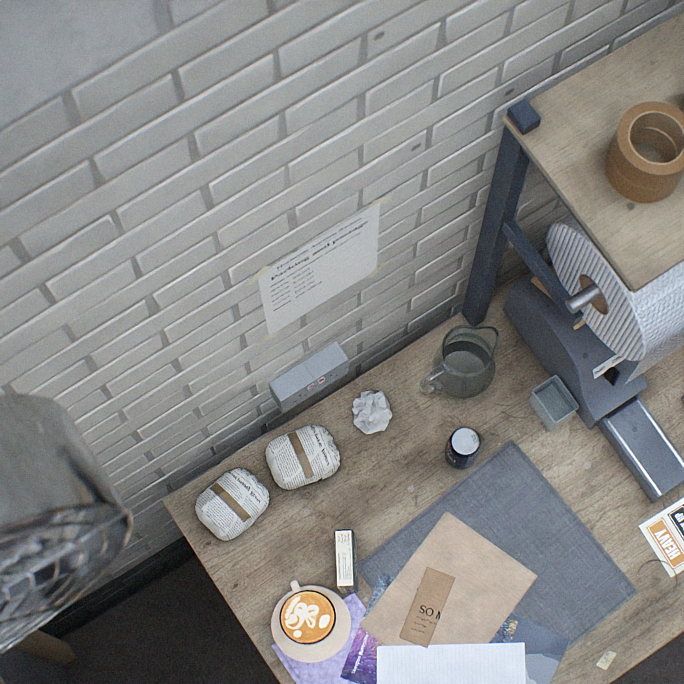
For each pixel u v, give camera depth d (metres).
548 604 2.664
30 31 1.182
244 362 2.387
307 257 2.112
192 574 3.564
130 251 1.715
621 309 2.190
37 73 1.248
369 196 2.048
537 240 2.840
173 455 2.632
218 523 2.625
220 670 3.491
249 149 1.667
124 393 2.164
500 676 2.623
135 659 3.500
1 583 1.441
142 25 1.284
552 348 2.672
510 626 2.651
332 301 2.381
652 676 3.475
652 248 1.920
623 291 2.138
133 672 3.490
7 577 1.440
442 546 2.695
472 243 2.576
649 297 2.146
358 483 2.739
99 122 1.396
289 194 1.864
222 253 1.906
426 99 1.849
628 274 1.909
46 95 1.290
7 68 1.210
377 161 1.944
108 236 1.642
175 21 1.312
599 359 2.620
